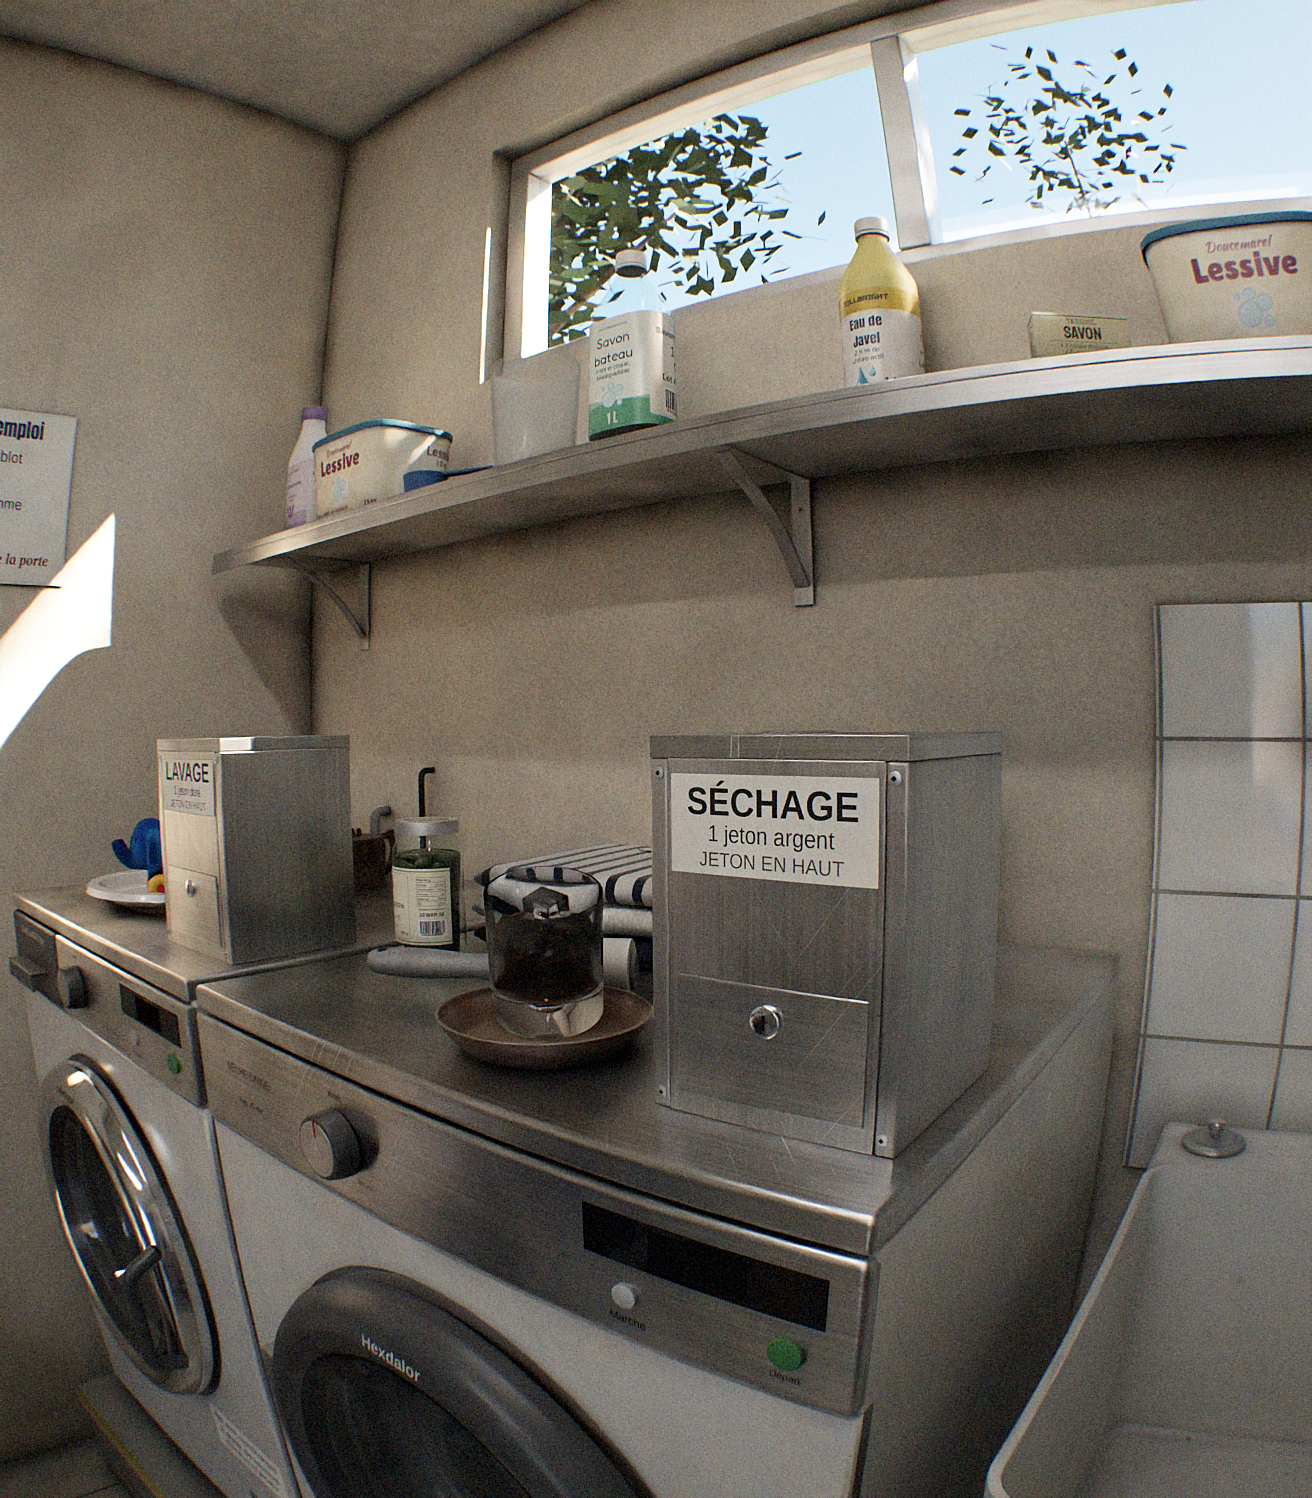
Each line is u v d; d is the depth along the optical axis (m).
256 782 0.860
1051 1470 0.521
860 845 0.456
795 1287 0.408
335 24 1.253
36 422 1.237
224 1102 0.740
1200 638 0.830
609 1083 0.572
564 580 1.328
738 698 1.166
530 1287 0.518
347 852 0.945
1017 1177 0.580
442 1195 0.562
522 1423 0.490
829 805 0.465
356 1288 0.601
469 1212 0.547
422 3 1.232
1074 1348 0.520
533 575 1.363
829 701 1.093
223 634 1.559
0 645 1.229
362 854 1.275
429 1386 0.522
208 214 1.441
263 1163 0.715
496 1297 0.544
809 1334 0.404
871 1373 0.400
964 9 0.945
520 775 1.391
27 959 1.098
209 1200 0.797
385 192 1.588
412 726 1.536
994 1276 0.564
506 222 1.447
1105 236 0.852
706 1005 0.512
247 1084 0.709
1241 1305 0.684
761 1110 0.494
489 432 1.413
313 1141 0.614
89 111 1.201
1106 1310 0.612
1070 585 0.917
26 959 1.097
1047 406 0.780
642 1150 0.473
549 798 1.358
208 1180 0.792
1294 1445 0.613
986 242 0.979
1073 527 0.910
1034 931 0.953
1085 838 0.918
